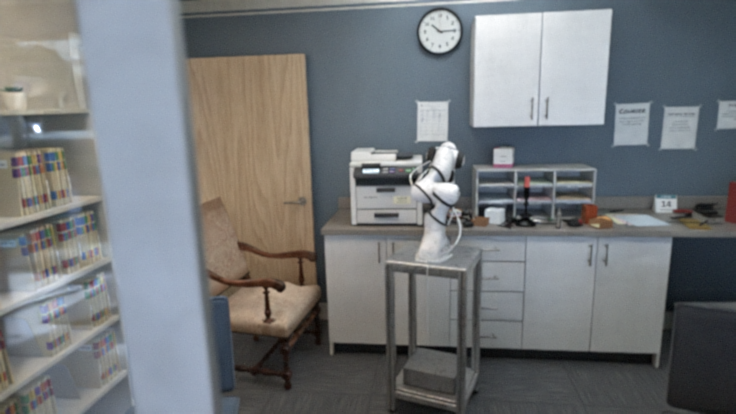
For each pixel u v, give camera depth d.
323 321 3.839
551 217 3.176
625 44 3.194
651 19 3.144
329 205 3.677
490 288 3.058
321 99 3.515
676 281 3.481
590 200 3.113
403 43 3.363
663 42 3.164
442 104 3.416
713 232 2.788
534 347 3.105
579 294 2.996
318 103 3.523
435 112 3.432
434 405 2.554
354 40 3.399
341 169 3.607
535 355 3.190
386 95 3.452
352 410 2.711
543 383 2.918
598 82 2.956
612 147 3.340
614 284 2.956
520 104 3.039
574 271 2.970
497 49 2.987
